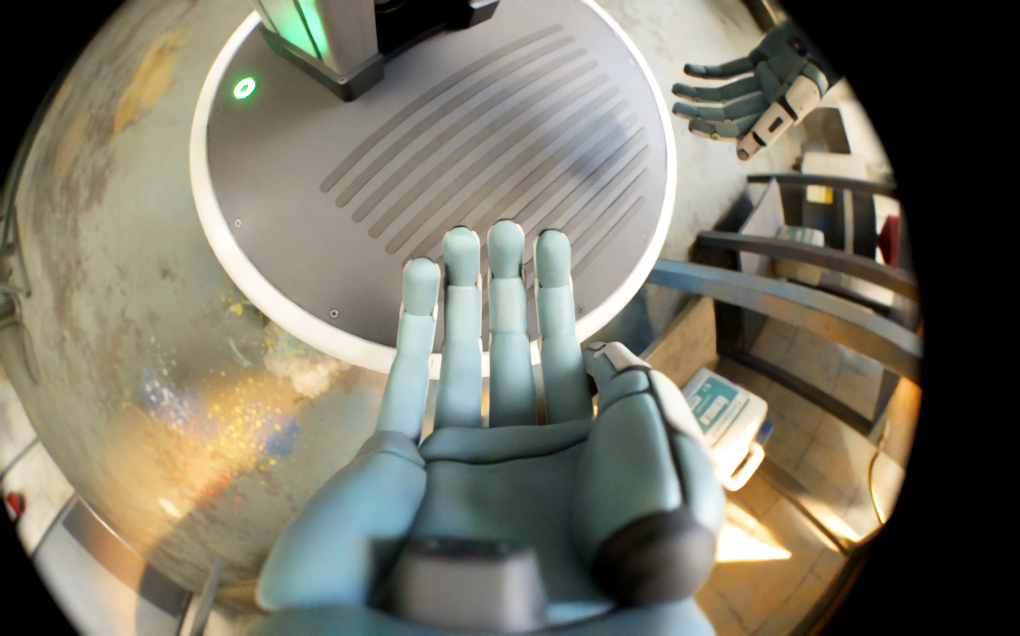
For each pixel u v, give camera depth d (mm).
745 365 550
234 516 576
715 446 313
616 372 67
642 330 585
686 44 295
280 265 180
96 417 371
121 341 351
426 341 95
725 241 436
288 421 501
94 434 380
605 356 85
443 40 135
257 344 438
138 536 573
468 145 173
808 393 297
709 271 356
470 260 90
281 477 547
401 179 175
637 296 549
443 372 98
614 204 206
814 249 189
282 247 175
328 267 188
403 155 170
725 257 574
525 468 55
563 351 94
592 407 81
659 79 358
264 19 69
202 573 708
